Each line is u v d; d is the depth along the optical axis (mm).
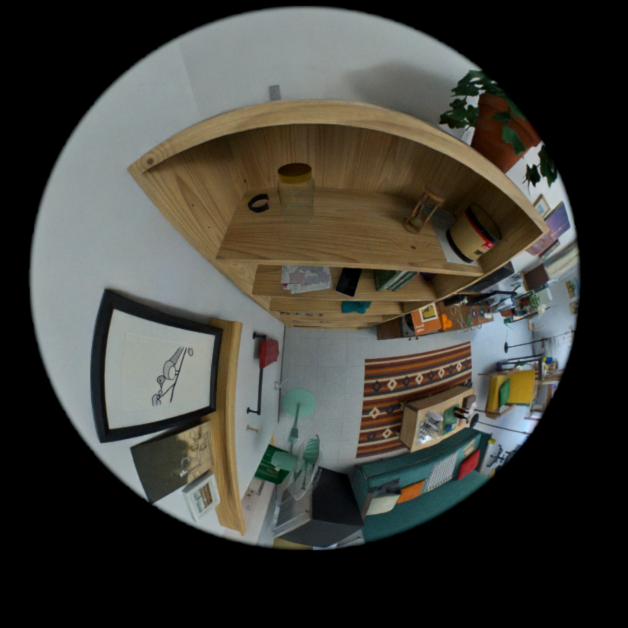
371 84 131
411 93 119
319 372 1490
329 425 1202
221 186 286
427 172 285
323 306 778
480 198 238
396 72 85
